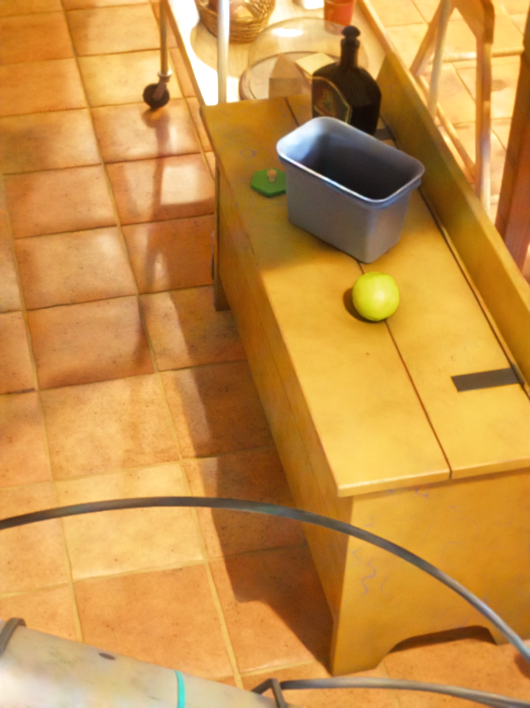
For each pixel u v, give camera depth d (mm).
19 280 2771
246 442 2464
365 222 2049
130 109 3214
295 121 2394
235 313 2523
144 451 2443
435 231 2177
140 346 2637
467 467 1820
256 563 2271
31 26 3468
